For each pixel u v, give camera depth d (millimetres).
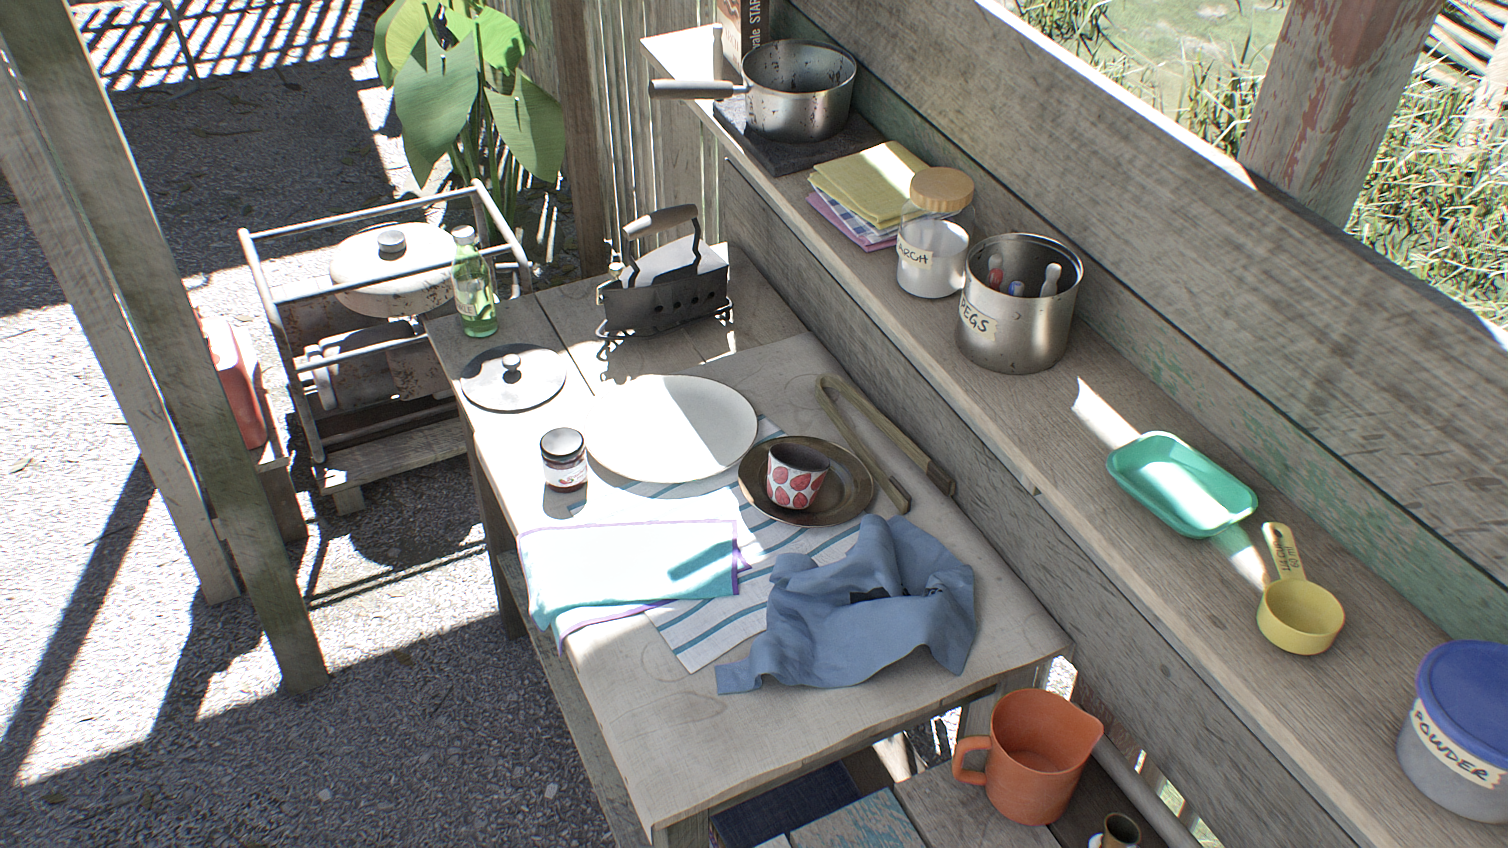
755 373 2046
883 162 1602
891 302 1463
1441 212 3880
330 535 2903
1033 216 1469
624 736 1540
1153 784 1865
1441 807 989
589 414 1942
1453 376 1027
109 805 2410
